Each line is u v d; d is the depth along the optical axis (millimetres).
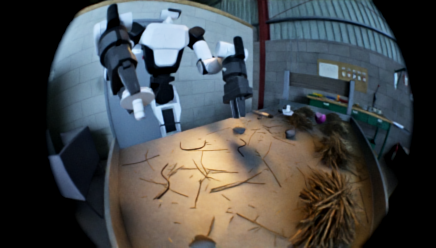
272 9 2280
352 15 740
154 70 527
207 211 161
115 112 1191
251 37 2707
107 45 111
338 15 1064
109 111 1106
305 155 307
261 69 2843
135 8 827
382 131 831
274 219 139
